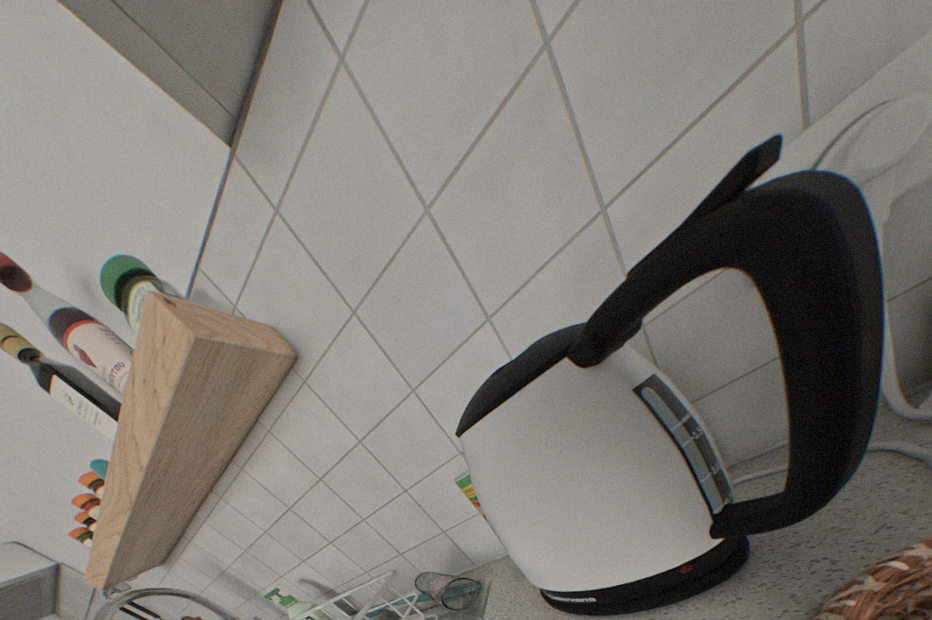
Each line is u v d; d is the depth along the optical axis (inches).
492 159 8.85
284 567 26.10
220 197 10.65
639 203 8.84
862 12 6.48
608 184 8.72
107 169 10.99
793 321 4.18
